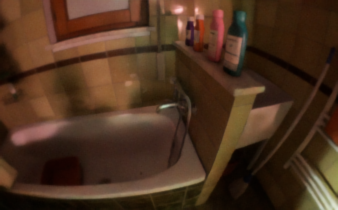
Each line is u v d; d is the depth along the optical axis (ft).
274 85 2.898
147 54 3.103
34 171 3.140
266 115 2.332
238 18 1.113
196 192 2.608
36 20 1.912
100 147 3.985
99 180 3.454
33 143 3.249
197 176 2.239
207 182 2.376
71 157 3.526
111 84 3.301
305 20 1.701
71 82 2.980
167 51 3.171
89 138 3.750
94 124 3.552
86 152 3.948
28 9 1.689
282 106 2.317
